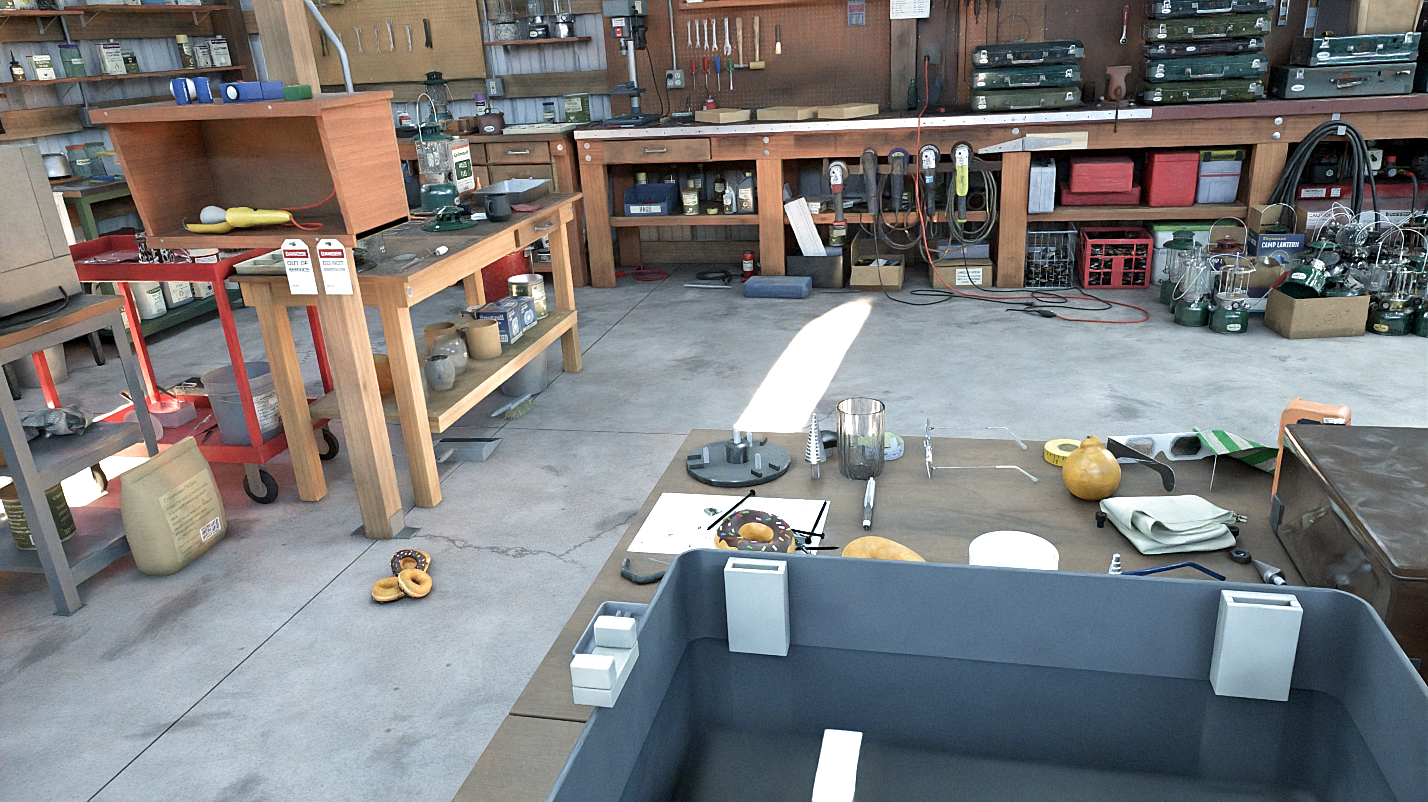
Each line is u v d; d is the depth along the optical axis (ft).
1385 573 2.834
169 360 16.693
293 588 9.432
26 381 15.647
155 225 8.509
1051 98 16.735
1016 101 16.866
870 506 4.163
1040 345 14.843
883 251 20.294
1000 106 16.947
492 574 9.456
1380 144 17.041
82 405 14.777
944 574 2.317
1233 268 14.709
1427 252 13.924
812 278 18.660
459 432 12.908
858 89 19.205
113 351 17.392
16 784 7.119
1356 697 2.105
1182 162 16.747
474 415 13.457
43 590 9.687
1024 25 18.173
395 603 9.072
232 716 7.680
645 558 3.928
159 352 17.175
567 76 20.448
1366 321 14.846
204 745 7.382
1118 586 2.231
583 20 20.099
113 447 9.658
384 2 20.675
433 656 8.259
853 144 17.636
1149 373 13.480
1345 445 3.509
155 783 7.033
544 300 14.179
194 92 8.348
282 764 7.133
